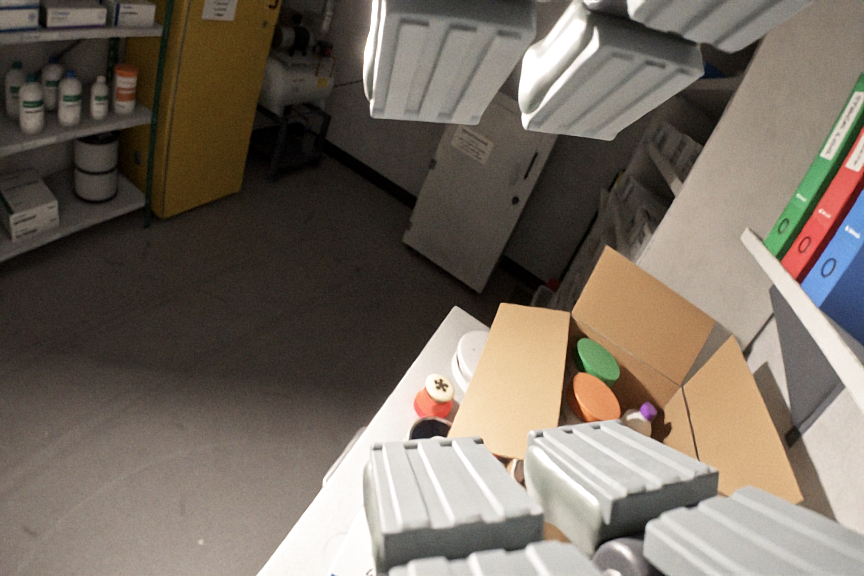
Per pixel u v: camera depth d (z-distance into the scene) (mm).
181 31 1648
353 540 407
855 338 354
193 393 1487
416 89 63
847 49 554
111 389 1327
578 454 60
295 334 1950
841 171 404
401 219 3256
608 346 783
